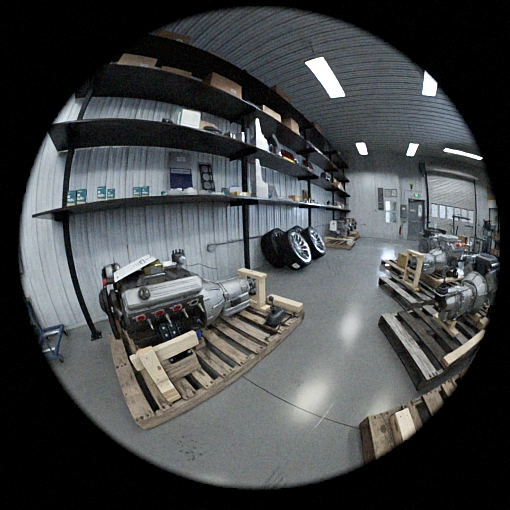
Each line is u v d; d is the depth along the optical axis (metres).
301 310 1.596
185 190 1.557
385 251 4.333
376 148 5.897
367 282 2.373
